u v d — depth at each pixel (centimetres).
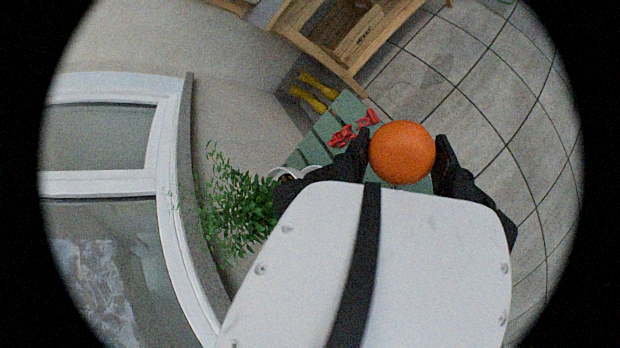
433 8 52.5
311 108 130.2
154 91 49.1
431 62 65.9
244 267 30.6
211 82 72.2
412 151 8.7
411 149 8.6
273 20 34.9
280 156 68.8
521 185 33.1
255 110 81.9
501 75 35.3
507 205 39.5
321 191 6.7
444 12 48.2
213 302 18.7
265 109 90.2
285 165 43.8
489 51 36.3
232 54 74.4
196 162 39.8
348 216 5.3
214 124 54.6
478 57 43.5
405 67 77.8
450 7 42.9
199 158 41.4
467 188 5.4
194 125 47.3
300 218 5.7
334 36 84.3
